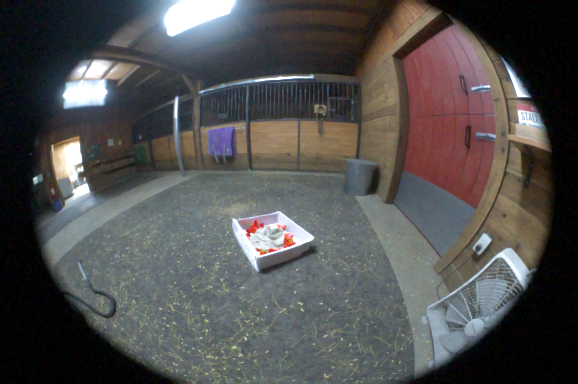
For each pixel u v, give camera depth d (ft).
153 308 0.955
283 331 1.156
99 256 1.301
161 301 1.190
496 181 0.798
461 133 1.639
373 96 5.455
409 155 3.979
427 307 0.967
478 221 1.123
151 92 8.054
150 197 5.419
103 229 2.346
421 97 2.590
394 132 4.347
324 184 7.420
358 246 3.046
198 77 6.966
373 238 3.277
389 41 2.016
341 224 3.988
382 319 1.145
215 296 1.679
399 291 1.624
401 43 1.555
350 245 3.106
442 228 2.299
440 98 1.865
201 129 9.101
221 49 4.895
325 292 1.911
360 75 6.280
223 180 8.056
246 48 5.283
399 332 0.763
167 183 7.610
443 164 2.436
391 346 0.534
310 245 3.178
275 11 1.559
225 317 1.294
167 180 8.278
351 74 7.919
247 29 2.880
